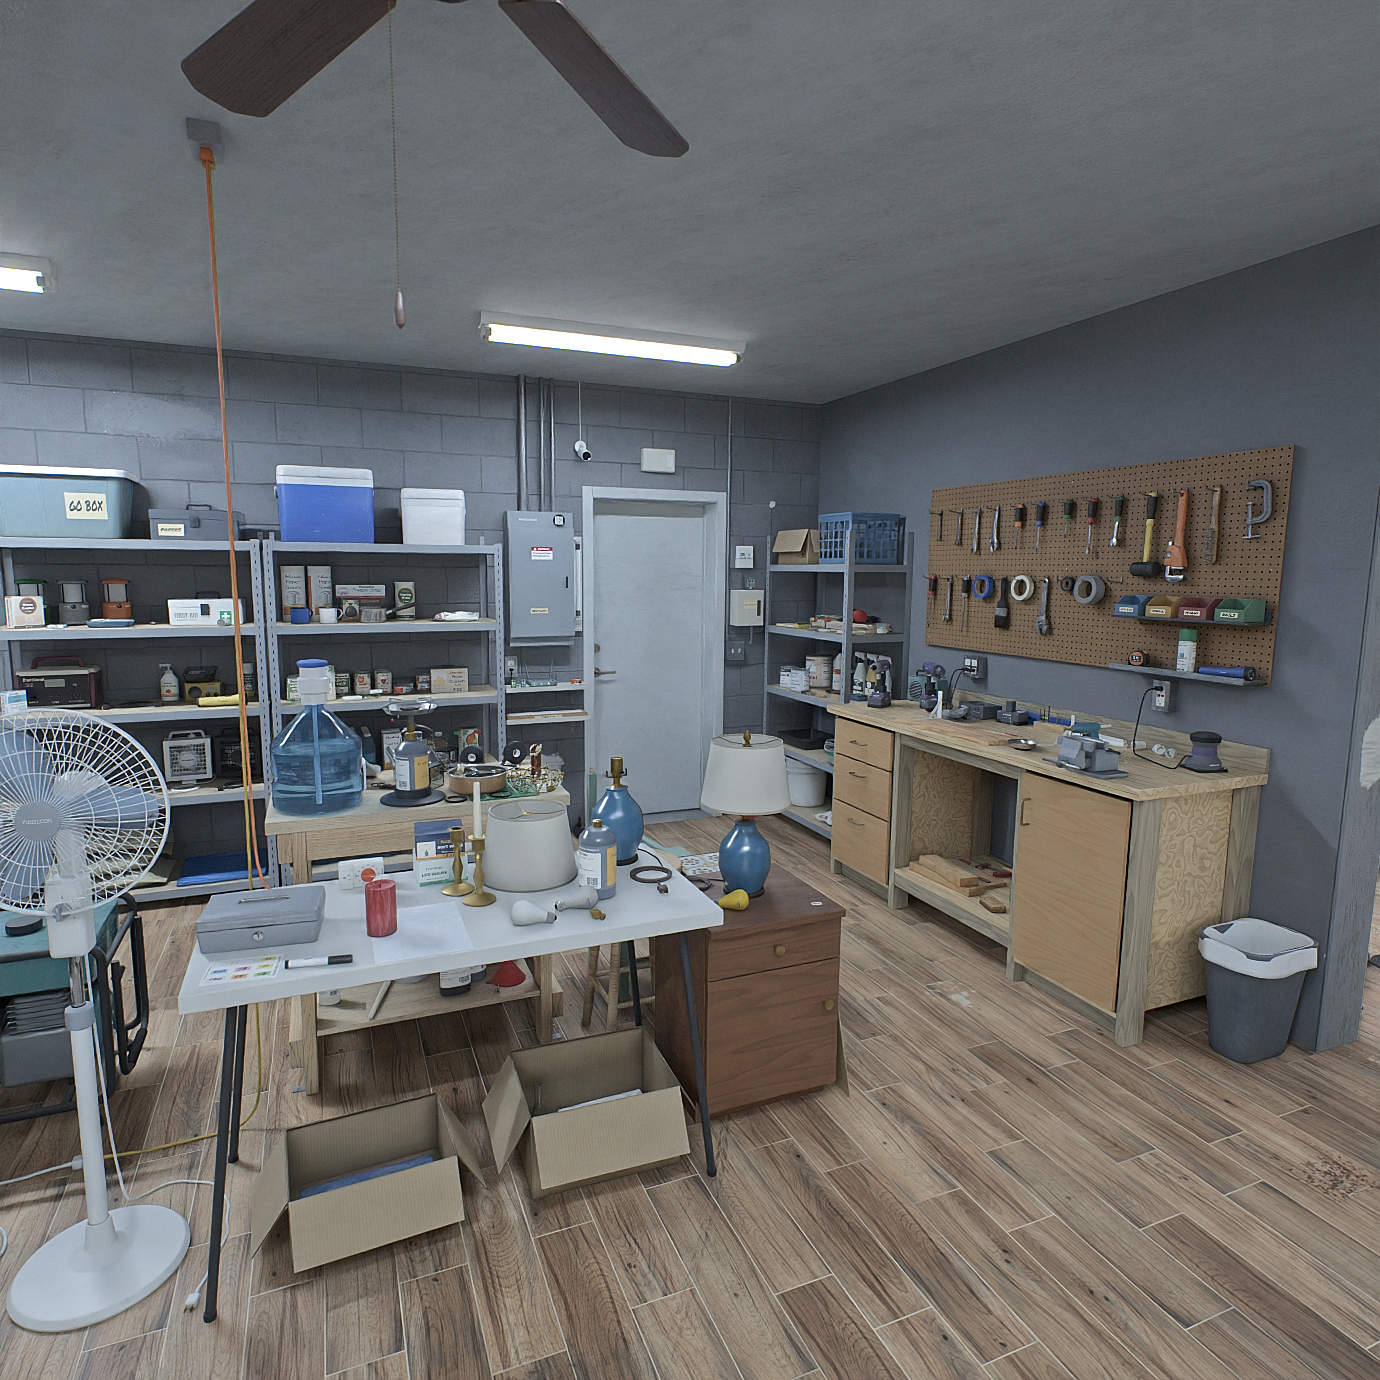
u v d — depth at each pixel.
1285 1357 1.754
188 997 1.708
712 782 2.489
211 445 4.224
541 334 3.647
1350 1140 2.427
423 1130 2.338
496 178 2.336
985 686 4.236
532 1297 1.885
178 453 4.175
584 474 4.956
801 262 2.957
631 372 4.635
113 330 3.880
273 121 2.045
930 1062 2.797
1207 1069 2.769
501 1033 2.952
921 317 3.589
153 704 4.010
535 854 2.269
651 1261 1.985
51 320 3.728
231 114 2.015
